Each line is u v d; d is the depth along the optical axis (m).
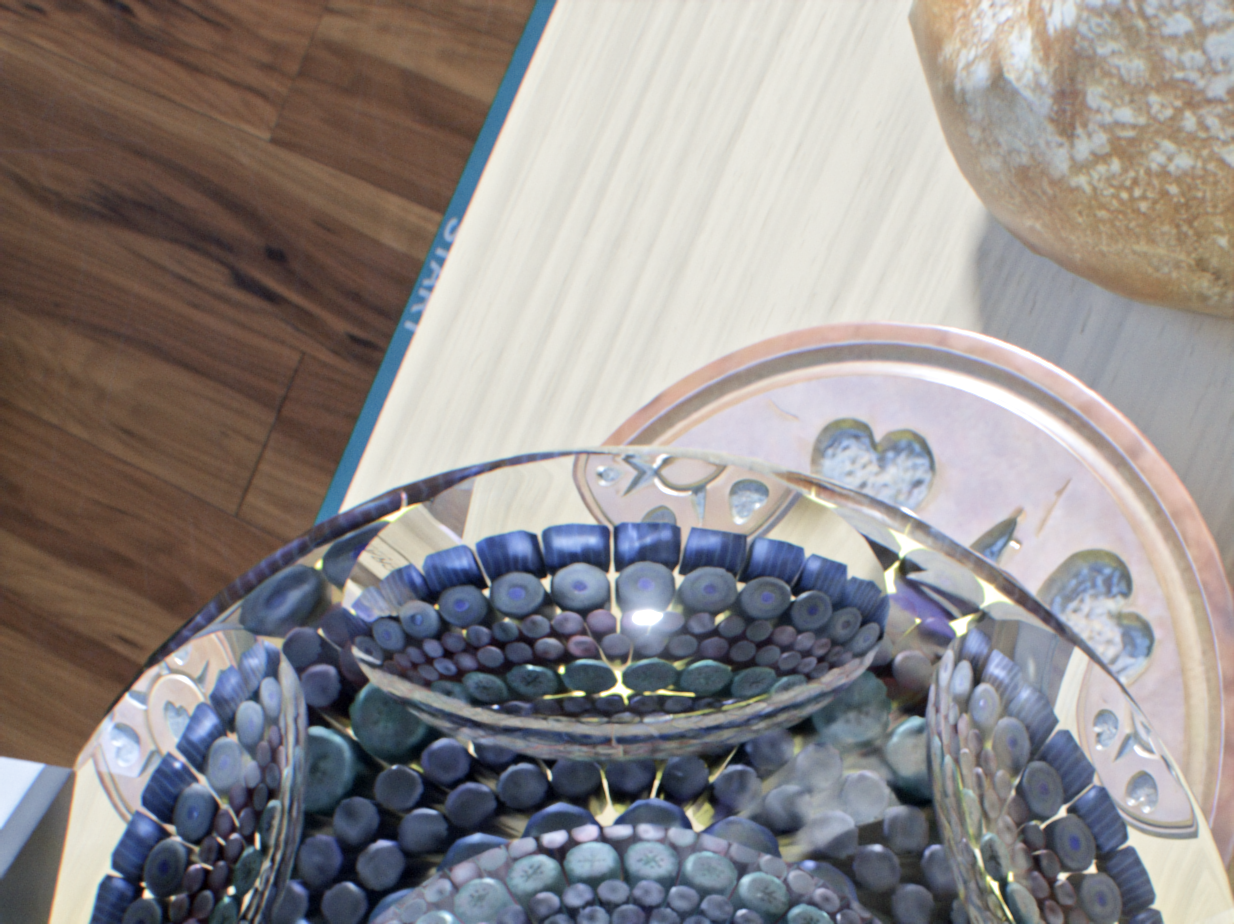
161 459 1.600
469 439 0.498
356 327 1.548
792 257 0.473
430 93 1.539
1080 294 0.451
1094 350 0.449
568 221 0.493
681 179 0.483
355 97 1.560
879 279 0.466
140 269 1.617
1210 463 0.439
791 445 0.378
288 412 1.564
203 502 1.585
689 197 0.483
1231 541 0.437
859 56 0.470
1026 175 0.407
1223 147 0.390
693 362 0.480
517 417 0.494
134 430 1.611
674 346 0.482
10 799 0.160
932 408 0.370
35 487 1.640
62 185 1.648
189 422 1.594
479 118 1.523
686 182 0.483
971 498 0.367
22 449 1.646
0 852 0.153
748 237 0.477
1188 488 0.441
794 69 0.476
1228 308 0.425
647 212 0.486
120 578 1.607
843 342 0.377
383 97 1.552
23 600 1.637
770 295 0.475
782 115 0.476
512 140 0.499
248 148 1.590
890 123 0.467
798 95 0.475
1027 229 0.418
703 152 0.482
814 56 0.474
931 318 0.461
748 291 0.476
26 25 1.670
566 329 0.491
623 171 0.489
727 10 0.482
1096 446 0.361
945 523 0.368
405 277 1.537
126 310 1.620
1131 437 0.359
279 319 1.572
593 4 0.494
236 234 1.589
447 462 0.500
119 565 1.608
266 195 1.582
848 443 0.376
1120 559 0.357
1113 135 0.394
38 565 1.634
